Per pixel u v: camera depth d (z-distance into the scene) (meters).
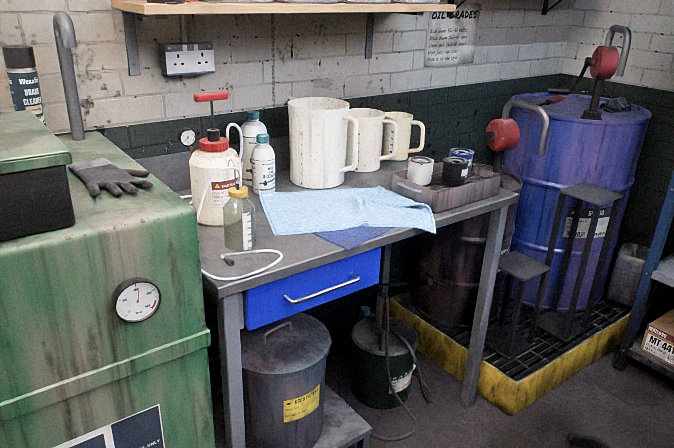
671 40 2.362
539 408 2.171
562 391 2.266
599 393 2.263
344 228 1.498
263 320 1.334
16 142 0.923
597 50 2.103
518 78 2.603
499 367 2.129
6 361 0.931
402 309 2.505
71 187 1.123
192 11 1.305
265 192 1.703
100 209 1.025
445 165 1.692
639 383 2.328
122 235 0.976
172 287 1.076
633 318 2.298
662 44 2.394
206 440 1.275
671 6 2.333
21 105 1.321
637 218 2.651
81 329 0.992
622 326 2.505
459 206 1.680
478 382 2.214
